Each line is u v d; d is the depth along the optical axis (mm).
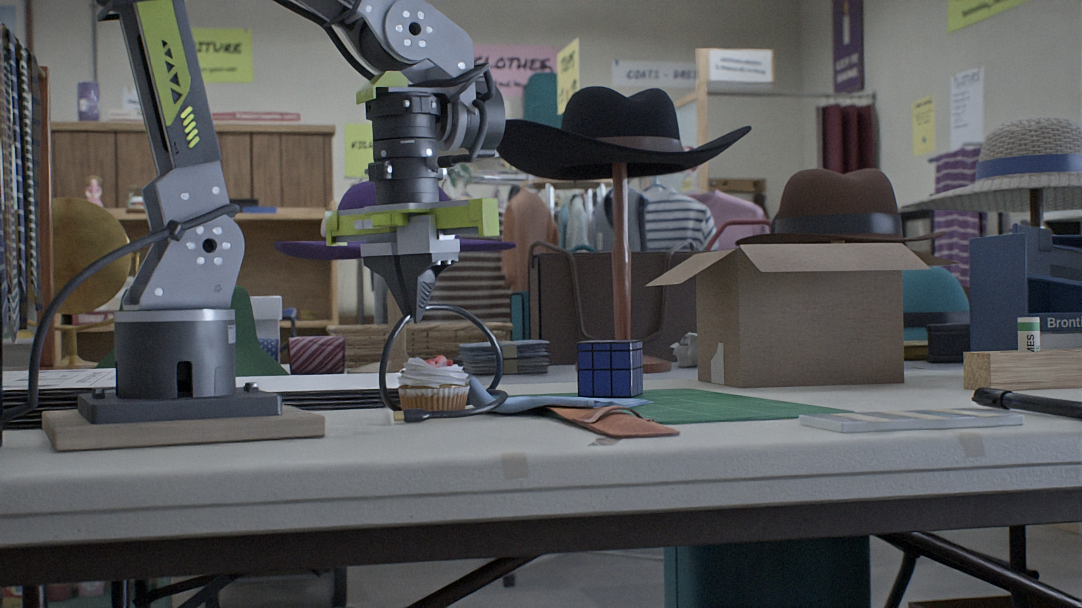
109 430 927
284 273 4569
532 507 862
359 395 1273
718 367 1540
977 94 5947
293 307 4575
